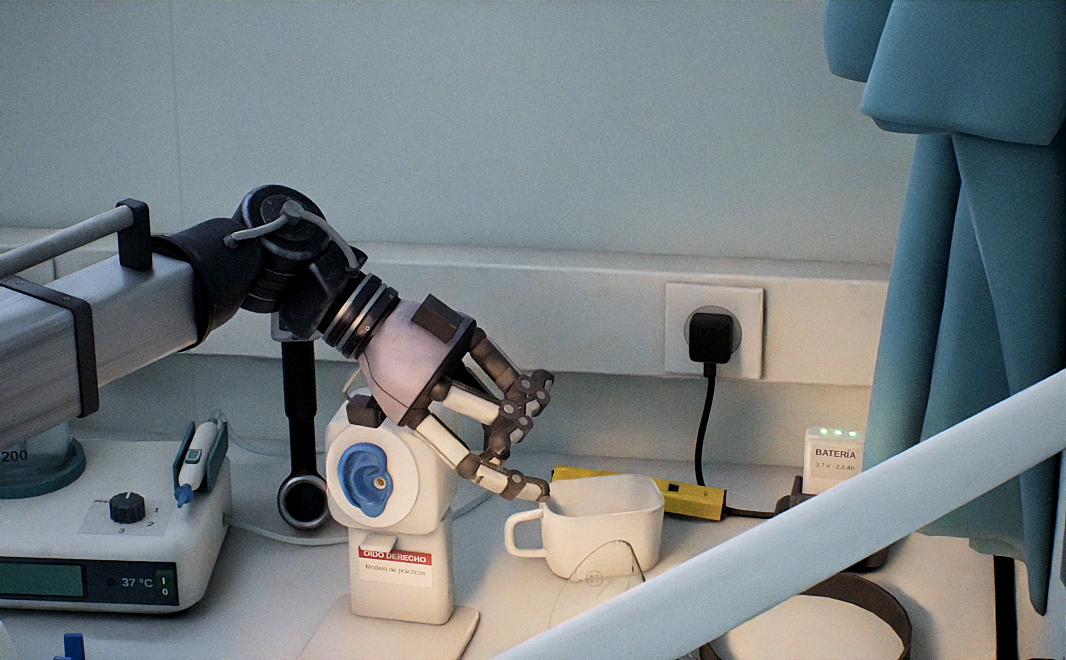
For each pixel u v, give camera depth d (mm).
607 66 2276
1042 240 1715
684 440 2408
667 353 2317
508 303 2326
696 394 2388
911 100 1669
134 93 2347
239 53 2318
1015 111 1658
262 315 2364
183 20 2313
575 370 2343
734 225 2318
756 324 2288
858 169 2282
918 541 2263
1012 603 2265
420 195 2348
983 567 2218
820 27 2236
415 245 2357
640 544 2201
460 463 1889
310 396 2253
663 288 2300
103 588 2134
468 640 2113
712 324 2272
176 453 2268
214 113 2344
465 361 2354
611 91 2285
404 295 2337
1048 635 1815
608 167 2313
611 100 2288
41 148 2381
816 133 2274
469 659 2093
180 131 2355
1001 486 1877
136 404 2471
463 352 1899
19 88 2360
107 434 2472
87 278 1783
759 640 2114
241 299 1848
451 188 2341
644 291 2304
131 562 2122
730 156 2293
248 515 2320
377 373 1875
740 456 2406
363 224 2367
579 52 2275
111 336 1757
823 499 744
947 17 1647
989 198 1707
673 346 2313
